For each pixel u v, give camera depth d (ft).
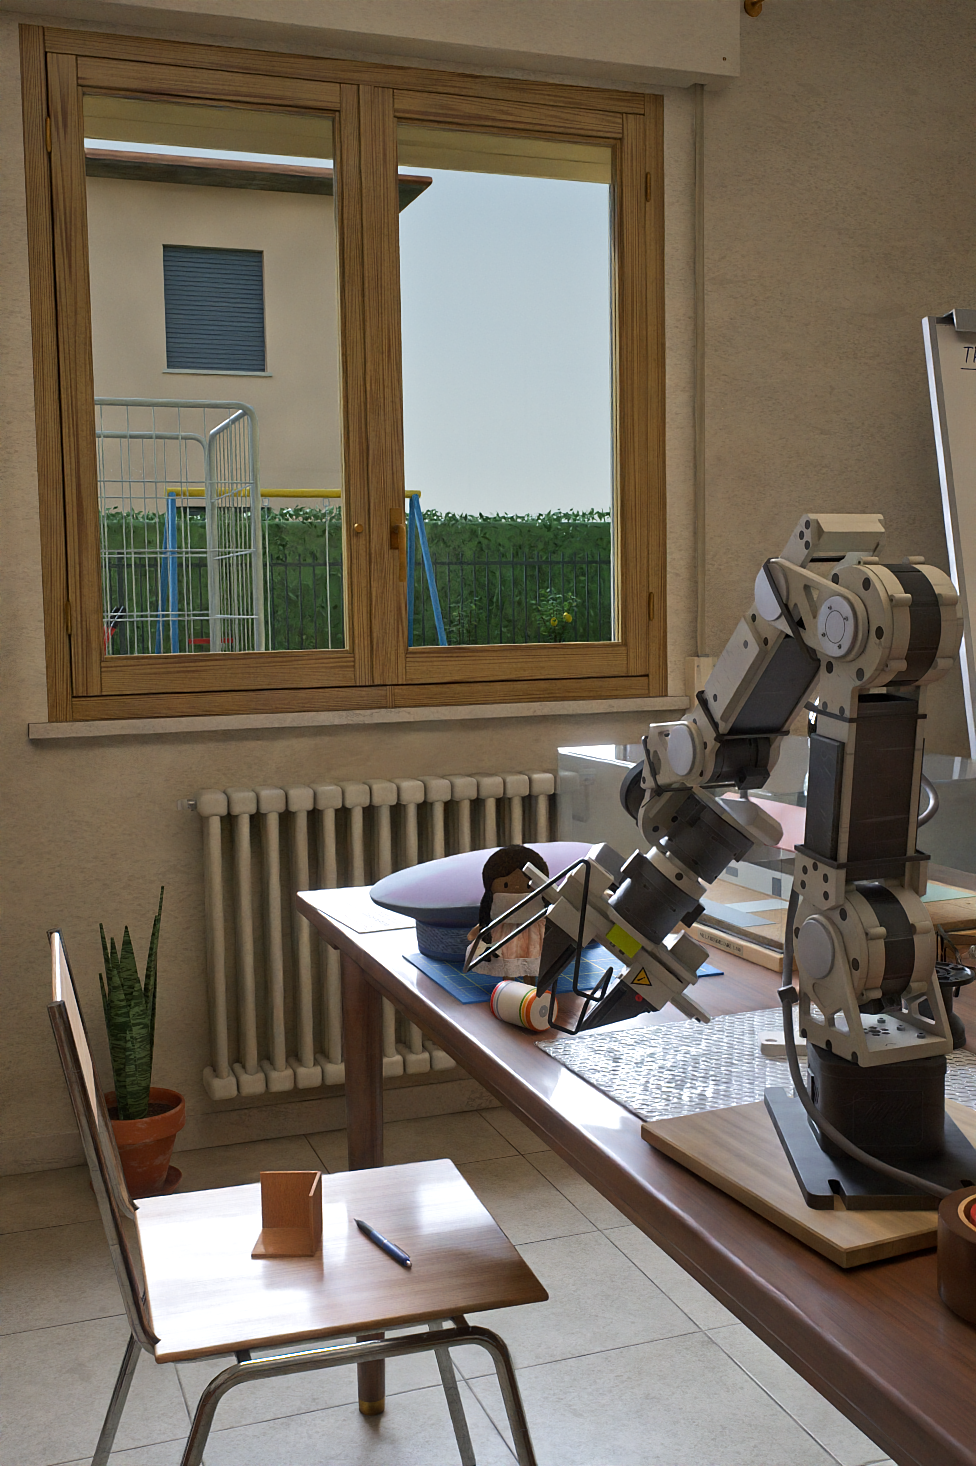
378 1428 6.763
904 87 11.596
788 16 11.205
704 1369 7.231
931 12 11.628
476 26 10.045
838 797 3.296
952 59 11.726
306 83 9.988
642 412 11.017
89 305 9.648
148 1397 7.061
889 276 11.678
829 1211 3.078
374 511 10.331
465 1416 6.850
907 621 3.138
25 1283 8.277
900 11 11.533
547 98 10.607
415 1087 10.786
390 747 10.562
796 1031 4.497
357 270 10.202
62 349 9.580
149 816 10.016
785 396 11.441
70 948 9.902
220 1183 9.661
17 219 9.446
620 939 4.016
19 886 9.760
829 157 11.415
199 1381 7.199
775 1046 4.261
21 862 9.753
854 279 11.572
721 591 11.378
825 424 11.581
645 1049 4.344
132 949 9.450
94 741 9.855
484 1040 4.493
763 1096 3.918
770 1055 4.267
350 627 10.409
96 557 9.783
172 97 9.729
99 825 9.907
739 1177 3.266
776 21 11.174
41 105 9.450
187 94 9.731
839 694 3.286
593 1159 3.637
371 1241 5.382
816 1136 3.386
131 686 9.892
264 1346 4.688
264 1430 6.762
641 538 11.091
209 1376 7.244
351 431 10.273
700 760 3.849
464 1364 7.317
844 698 3.269
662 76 10.707
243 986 9.927
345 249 10.163
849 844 3.323
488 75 10.443
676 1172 3.435
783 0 11.180
